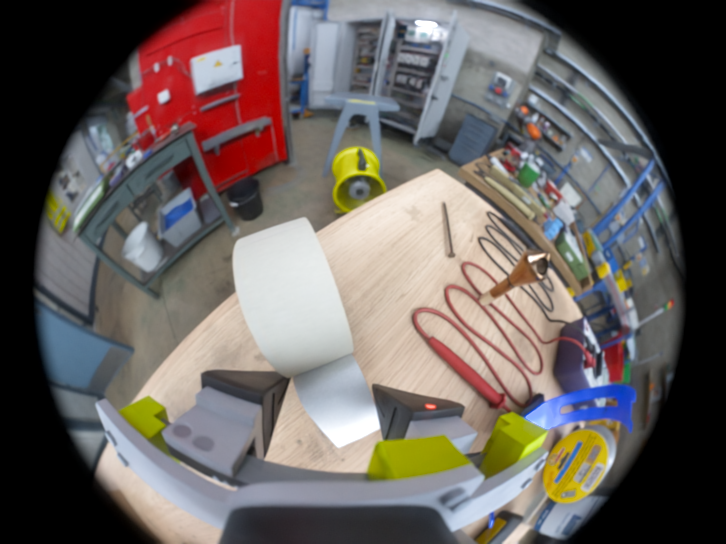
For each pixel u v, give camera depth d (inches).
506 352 5.62
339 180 39.83
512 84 32.64
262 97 33.37
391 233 7.40
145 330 28.47
